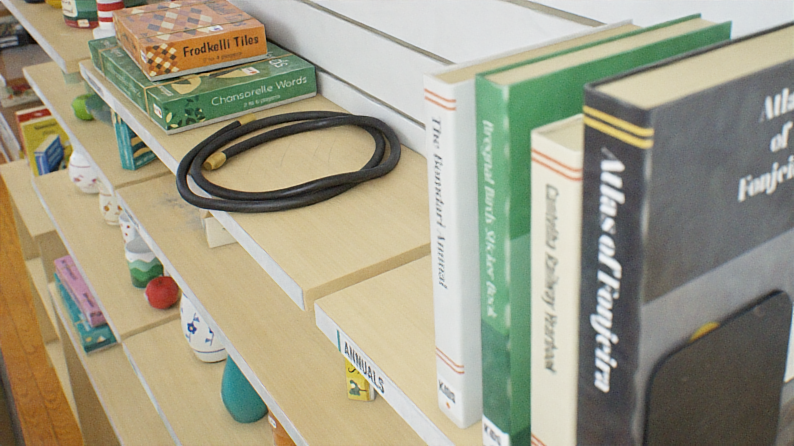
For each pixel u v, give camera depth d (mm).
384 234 923
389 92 1146
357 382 1051
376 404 1054
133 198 1590
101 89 1405
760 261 509
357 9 1167
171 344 1697
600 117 438
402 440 996
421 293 817
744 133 463
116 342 2252
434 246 616
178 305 1821
